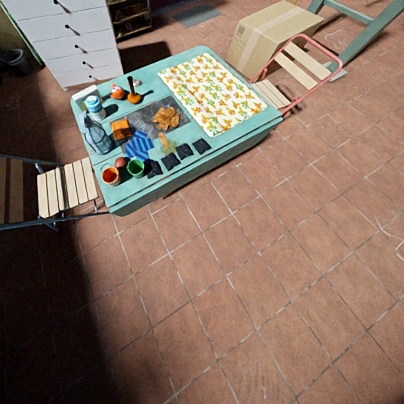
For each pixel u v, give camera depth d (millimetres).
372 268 1239
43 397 1031
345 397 977
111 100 1152
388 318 1116
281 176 1579
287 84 2098
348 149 1670
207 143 940
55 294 1257
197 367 1057
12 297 1261
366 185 1506
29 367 1092
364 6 2805
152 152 956
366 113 1851
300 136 1761
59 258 1362
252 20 1883
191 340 1113
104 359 1092
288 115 1887
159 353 1093
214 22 2799
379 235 1330
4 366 1100
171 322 1157
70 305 1224
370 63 2197
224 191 1542
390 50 2290
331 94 1994
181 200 1523
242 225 1408
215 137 981
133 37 2713
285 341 1091
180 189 1569
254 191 1529
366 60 2225
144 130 1025
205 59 1290
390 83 2028
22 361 1106
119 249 1371
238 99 1098
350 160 1618
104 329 1157
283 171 1600
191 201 1515
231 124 1010
